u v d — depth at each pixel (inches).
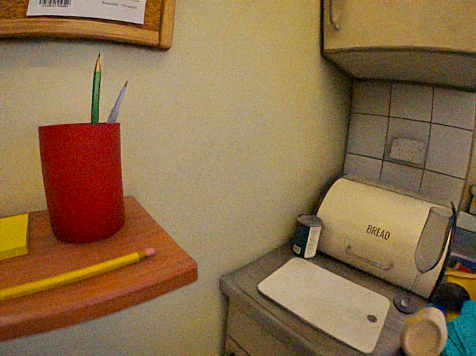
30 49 6.36
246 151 16.65
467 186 17.67
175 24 10.66
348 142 30.28
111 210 7.06
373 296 14.61
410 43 13.26
